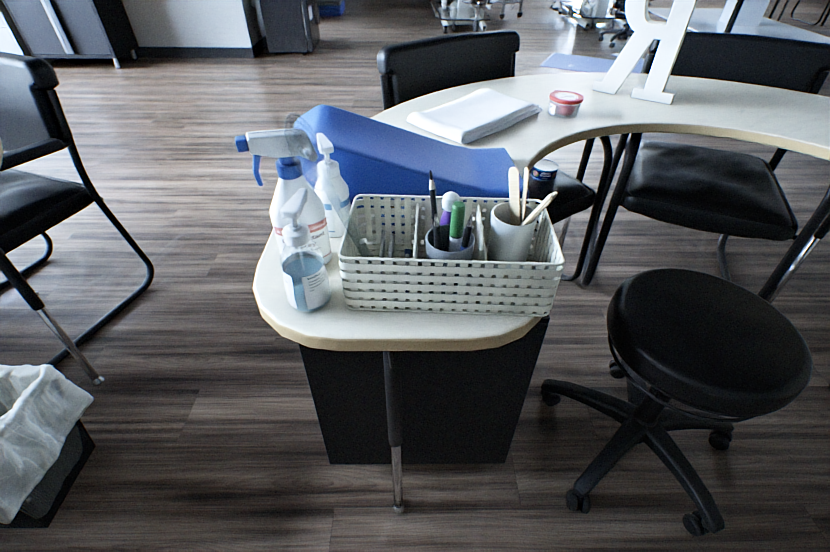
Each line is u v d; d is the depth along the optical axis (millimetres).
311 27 4283
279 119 3089
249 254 1890
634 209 1432
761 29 4471
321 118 820
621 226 2081
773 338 861
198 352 1473
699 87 1372
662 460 1084
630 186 1476
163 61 4208
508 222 662
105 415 1289
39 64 1202
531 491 1131
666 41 1170
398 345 571
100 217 2103
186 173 2456
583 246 1600
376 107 3290
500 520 1077
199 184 2360
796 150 1074
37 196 1349
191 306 1642
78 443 1146
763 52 1460
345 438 1026
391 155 789
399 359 691
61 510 1086
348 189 705
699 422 1142
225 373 1408
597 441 1239
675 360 819
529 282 553
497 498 1117
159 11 4049
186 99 3391
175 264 1833
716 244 1975
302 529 1058
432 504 1104
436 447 1059
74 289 1709
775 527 1070
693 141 2855
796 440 1246
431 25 5600
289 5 4109
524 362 840
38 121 1278
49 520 1061
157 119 3070
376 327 577
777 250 1944
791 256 1338
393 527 1063
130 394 1345
